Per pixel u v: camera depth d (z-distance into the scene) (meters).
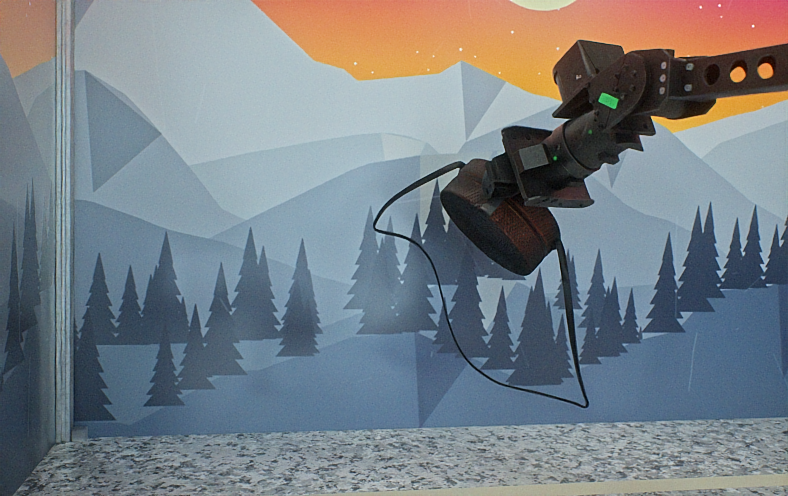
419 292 1.185
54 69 1.032
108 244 1.089
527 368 1.230
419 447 1.108
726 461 1.091
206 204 1.112
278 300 1.142
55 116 1.042
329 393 1.168
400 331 1.183
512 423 1.232
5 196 0.843
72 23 1.051
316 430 1.168
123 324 1.101
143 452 1.049
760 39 1.270
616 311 1.254
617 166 1.235
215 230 1.117
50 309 1.035
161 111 1.090
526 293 1.220
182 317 1.116
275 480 0.963
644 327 1.266
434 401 1.203
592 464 1.060
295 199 1.137
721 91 0.628
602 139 0.758
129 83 1.078
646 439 1.181
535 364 1.232
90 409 1.100
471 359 1.210
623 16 1.219
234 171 1.116
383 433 1.168
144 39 1.078
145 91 1.084
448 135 1.176
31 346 0.951
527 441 1.152
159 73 1.085
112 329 1.098
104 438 1.102
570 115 0.811
